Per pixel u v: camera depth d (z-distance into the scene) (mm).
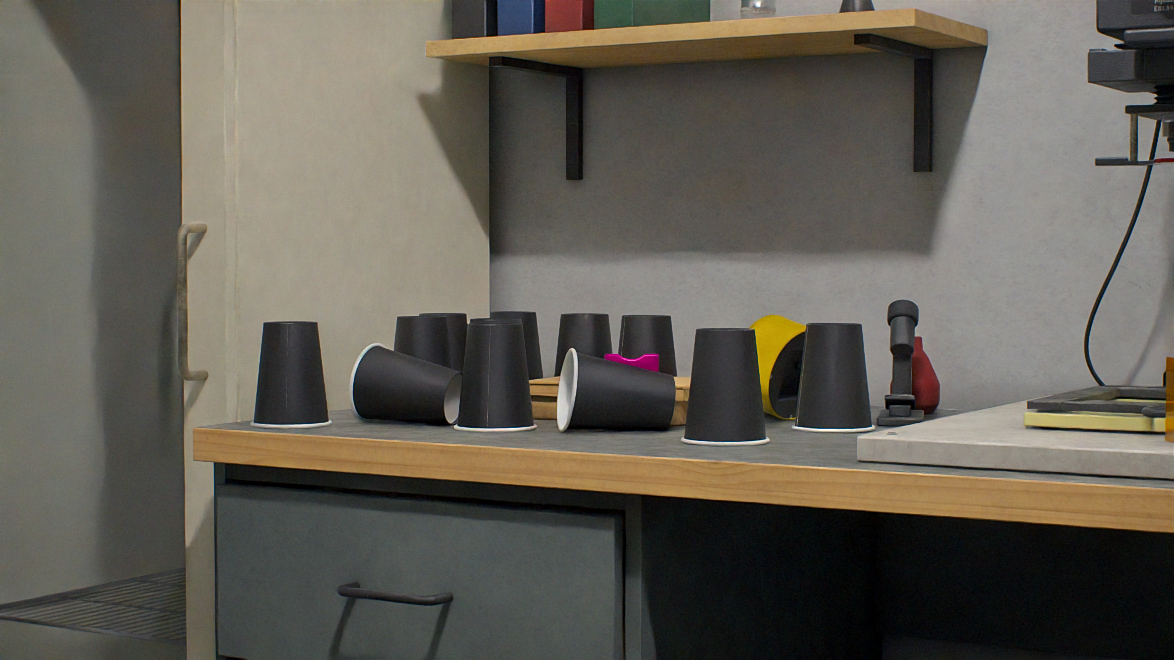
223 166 2201
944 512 1668
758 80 2466
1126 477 1631
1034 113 2281
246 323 2234
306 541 2058
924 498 1678
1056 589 2258
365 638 2022
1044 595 2266
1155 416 1723
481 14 2409
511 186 2667
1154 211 2212
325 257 2356
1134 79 1812
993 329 2317
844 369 2046
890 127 2376
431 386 2112
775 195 2460
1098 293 2250
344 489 2278
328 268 2362
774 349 2147
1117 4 1820
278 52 2272
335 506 2036
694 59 2473
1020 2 2285
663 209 2545
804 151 2437
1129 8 1814
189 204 2230
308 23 2318
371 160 2431
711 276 2512
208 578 2236
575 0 2339
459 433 2039
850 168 2405
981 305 2324
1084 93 2249
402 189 2489
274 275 2275
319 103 2340
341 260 2384
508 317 2452
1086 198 2253
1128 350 2234
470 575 1949
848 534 2302
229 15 2200
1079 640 2246
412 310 2513
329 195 2360
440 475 1944
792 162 2446
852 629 2319
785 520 2148
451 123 2580
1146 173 2095
